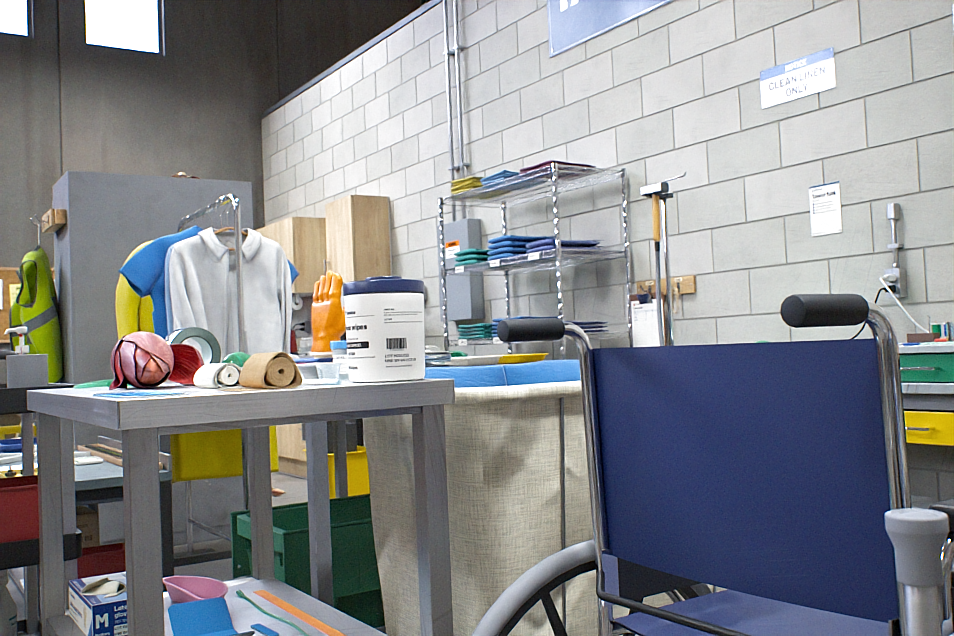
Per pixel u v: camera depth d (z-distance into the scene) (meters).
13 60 7.784
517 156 5.428
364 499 3.007
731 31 4.071
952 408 2.656
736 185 4.062
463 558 1.641
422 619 1.484
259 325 3.838
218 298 3.759
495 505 1.609
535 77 5.270
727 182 4.104
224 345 3.780
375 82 6.931
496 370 2.185
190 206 4.688
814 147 3.723
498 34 5.571
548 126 5.177
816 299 0.876
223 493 4.700
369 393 1.411
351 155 7.289
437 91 6.176
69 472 2.064
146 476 1.236
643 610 1.200
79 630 1.774
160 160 8.404
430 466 1.473
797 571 1.053
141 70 8.355
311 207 7.963
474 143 5.810
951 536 0.951
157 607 1.235
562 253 4.614
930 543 0.616
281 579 2.550
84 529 3.421
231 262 3.817
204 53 8.679
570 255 4.405
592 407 1.343
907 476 0.941
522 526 1.628
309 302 8.008
